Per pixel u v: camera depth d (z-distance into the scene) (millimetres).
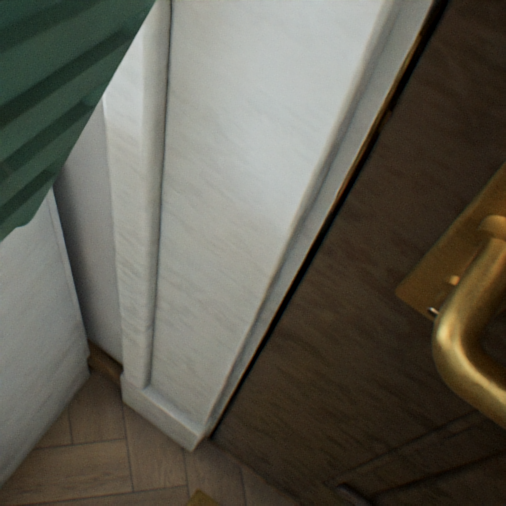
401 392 653
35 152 52
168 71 457
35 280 853
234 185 509
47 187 62
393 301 539
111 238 840
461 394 362
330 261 555
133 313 869
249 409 1025
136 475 1352
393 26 345
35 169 54
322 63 359
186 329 834
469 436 680
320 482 1100
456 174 392
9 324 867
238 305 675
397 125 395
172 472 1352
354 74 351
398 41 350
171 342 917
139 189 581
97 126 640
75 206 836
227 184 514
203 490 1341
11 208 56
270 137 437
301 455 1040
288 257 595
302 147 423
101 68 55
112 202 642
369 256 513
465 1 308
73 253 987
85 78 52
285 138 427
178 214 606
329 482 1072
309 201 476
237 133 457
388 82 375
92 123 641
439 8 346
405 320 549
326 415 834
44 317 961
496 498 720
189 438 1251
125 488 1346
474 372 358
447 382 365
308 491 1194
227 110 445
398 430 728
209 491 1341
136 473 1353
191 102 464
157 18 404
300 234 554
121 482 1349
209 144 489
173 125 501
